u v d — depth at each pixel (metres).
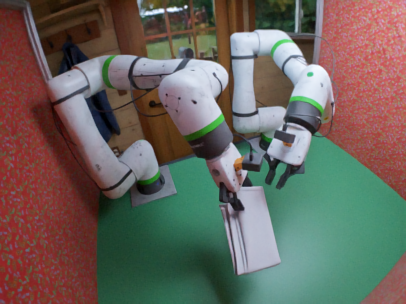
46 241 0.410
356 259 0.529
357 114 0.862
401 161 0.656
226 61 1.692
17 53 0.416
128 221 0.811
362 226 0.626
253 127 0.966
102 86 0.597
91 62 0.543
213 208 0.830
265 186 0.894
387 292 0.293
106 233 0.763
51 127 0.617
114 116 1.355
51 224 0.463
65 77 0.473
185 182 0.978
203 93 0.370
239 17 1.366
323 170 0.921
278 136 0.426
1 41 0.327
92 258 0.632
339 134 1.031
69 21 0.961
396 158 0.682
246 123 0.951
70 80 0.482
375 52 0.630
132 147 0.807
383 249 0.520
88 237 0.671
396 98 0.609
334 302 0.437
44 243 0.398
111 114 1.296
